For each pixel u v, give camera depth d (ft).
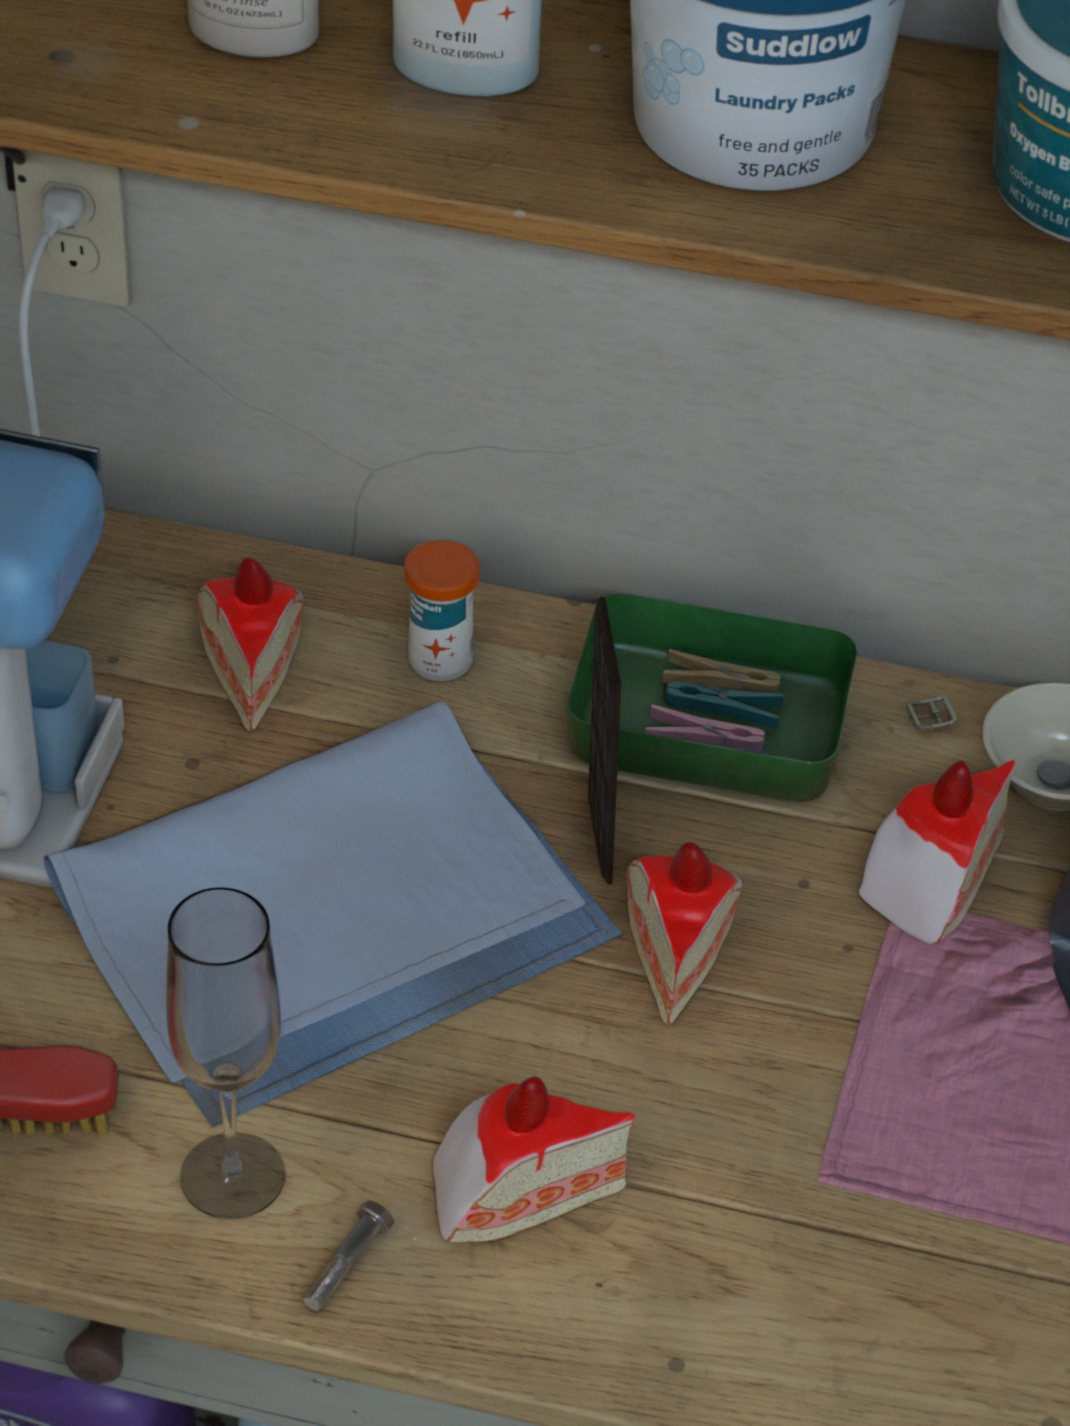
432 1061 6.036
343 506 7.000
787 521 6.716
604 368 6.546
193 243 6.579
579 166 5.501
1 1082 5.792
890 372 6.373
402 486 6.915
